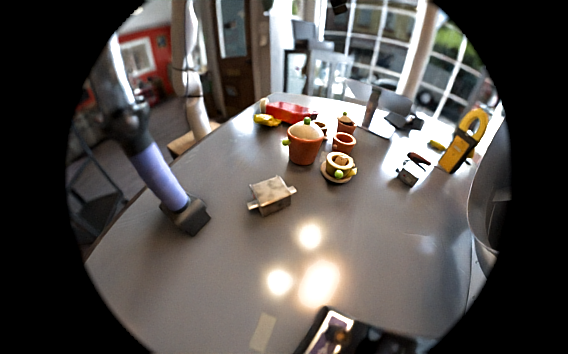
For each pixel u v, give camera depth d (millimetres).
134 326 82
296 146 270
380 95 397
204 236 189
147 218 196
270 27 1186
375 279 152
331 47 1246
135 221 187
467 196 252
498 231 117
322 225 212
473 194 147
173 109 3217
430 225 204
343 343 75
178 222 160
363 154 353
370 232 202
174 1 217
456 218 209
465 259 146
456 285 122
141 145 100
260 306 133
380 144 398
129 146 91
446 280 132
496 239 114
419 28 920
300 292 146
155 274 138
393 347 57
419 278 144
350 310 128
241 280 152
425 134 508
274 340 107
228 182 268
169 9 2018
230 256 173
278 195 213
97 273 107
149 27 2573
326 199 248
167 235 181
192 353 83
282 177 283
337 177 248
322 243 192
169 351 76
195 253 169
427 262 158
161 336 86
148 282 128
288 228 207
